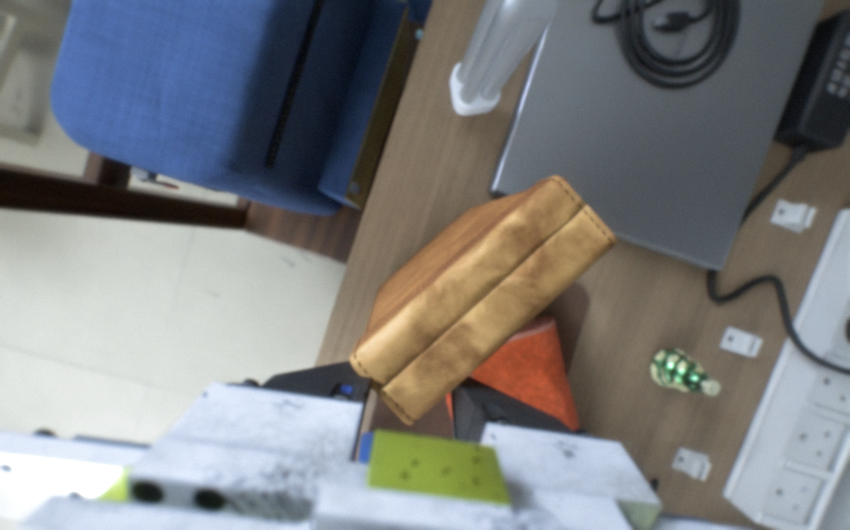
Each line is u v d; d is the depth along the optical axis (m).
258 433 0.085
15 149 0.942
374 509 0.062
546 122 0.291
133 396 1.031
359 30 0.351
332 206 0.519
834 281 0.330
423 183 0.308
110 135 0.192
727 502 0.368
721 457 0.362
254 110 0.204
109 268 0.992
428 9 0.958
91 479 0.081
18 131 0.895
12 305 0.978
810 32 0.304
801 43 0.304
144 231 0.991
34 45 0.923
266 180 0.259
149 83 0.191
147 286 1.005
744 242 0.341
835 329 0.319
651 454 0.354
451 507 0.065
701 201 0.310
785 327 0.334
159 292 1.010
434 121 0.304
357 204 0.509
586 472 0.094
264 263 1.028
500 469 0.076
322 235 0.597
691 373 0.300
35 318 0.987
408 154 0.305
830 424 0.325
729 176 0.310
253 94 0.200
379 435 0.078
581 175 0.298
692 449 0.358
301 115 0.280
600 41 0.288
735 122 0.305
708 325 0.346
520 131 0.289
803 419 0.322
